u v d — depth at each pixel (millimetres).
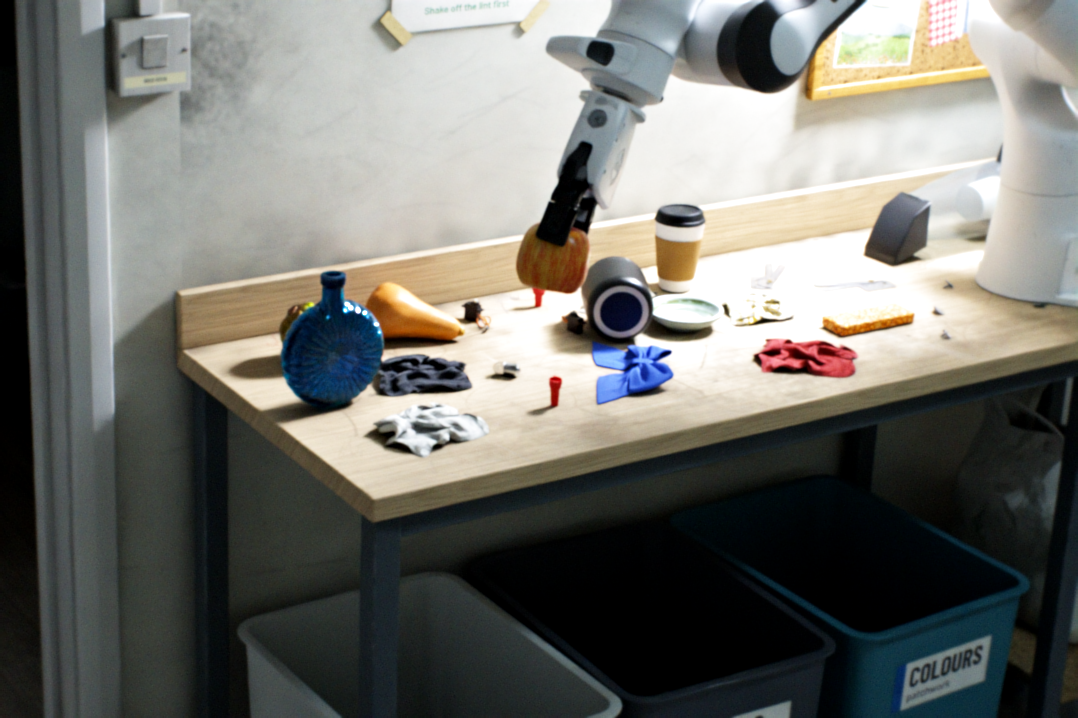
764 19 2301
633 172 2955
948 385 2707
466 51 2750
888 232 3059
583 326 2780
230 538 2795
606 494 3116
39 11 2465
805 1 2339
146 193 2575
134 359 2637
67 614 2715
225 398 2561
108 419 2628
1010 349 2769
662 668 3131
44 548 2710
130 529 2711
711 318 2757
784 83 2332
